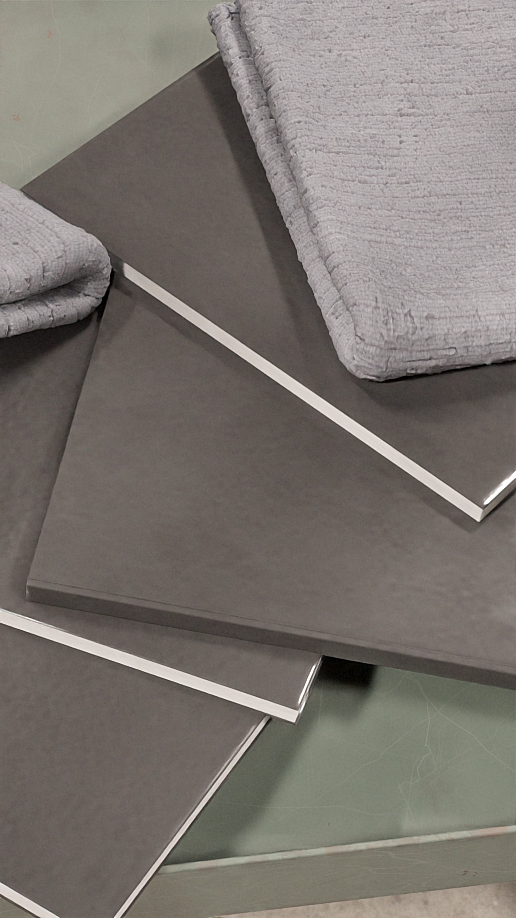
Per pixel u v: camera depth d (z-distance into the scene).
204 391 0.862
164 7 1.008
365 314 0.839
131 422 0.850
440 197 0.895
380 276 0.853
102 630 0.801
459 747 0.834
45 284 0.857
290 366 0.862
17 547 0.822
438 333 0.843
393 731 0.837
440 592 0.812
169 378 0.865
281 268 0.894
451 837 0.770
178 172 0.923
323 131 0.908
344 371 0.862
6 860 0.748
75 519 0.819
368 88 0.930
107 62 0.992
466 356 0.851
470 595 0.812
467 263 0.873
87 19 1.004
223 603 0.801
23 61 0.991
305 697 0.801
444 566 0.819
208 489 0.833
